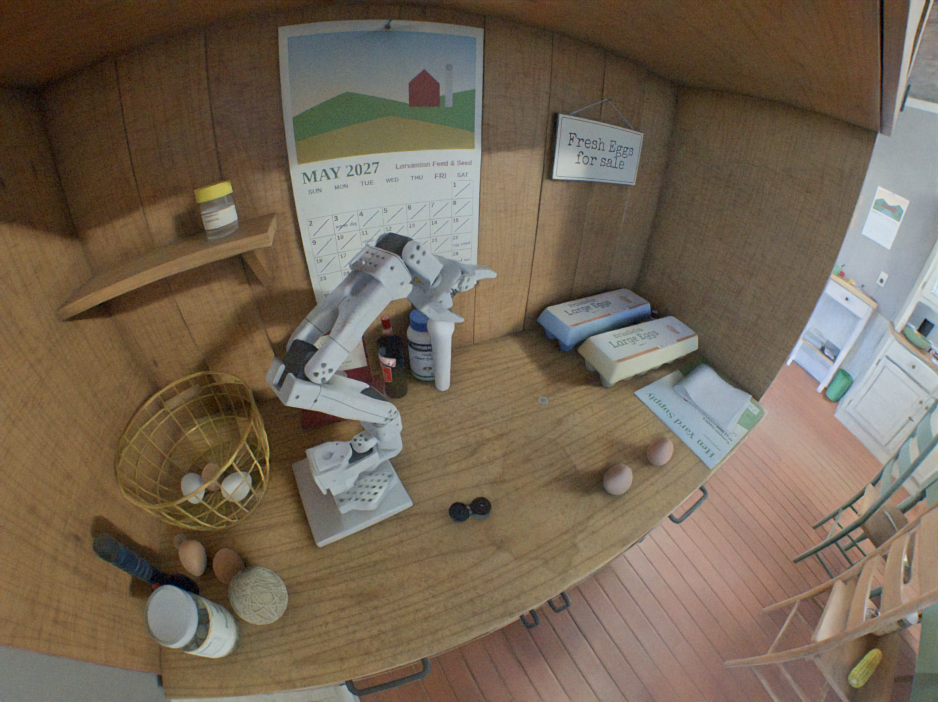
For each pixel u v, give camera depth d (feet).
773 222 1.386
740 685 1.779
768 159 1.248
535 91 1.356
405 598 1.009
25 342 0.475
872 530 1.721
